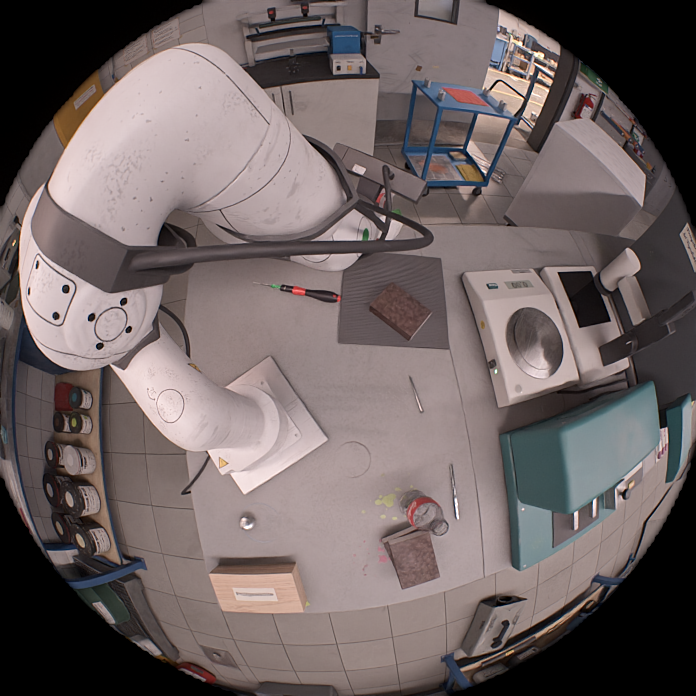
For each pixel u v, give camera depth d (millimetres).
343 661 880
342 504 465
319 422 514
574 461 293
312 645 932
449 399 525
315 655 899
